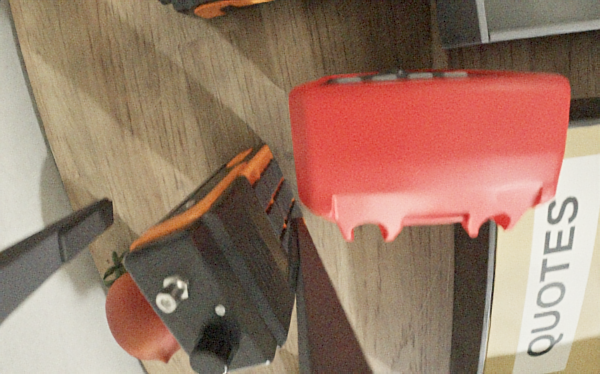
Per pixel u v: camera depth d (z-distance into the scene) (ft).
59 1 0.670
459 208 0.285
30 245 0.258
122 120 0.746
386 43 0.629
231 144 0.734
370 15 0.616
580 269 0.684
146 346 0.676
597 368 0.773
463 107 0.243
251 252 0.418
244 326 0.371
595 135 0.587
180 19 0.659
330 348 0.191
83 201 0.833
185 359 0.973
